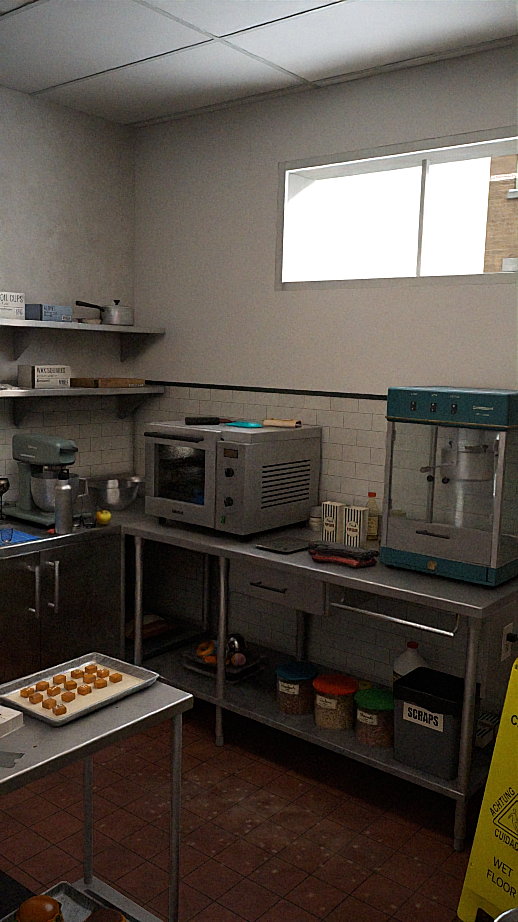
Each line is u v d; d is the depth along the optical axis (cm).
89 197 419.3
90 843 224.5
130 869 264.2
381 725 304.5
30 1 281.5
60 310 388.4
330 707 315.6
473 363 328.2
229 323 408.4
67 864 265.8
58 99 391.6
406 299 344.7
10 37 314.8
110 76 356.4
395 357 350.5
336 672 377.6
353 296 361.1
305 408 383.3
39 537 339.0
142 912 215.3
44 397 411.1
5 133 377.8
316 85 359.1
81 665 211.7
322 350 374.2
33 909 198.0
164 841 279.8
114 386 414.2
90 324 395.3
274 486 348.8
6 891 250.9
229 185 400.3
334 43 311.2
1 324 356.9
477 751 305.3
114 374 445.6
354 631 377.1
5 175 380.1
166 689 199.9
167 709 190.3
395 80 338.7
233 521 338.4
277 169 381.1
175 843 201.1
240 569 327.3
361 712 305.2
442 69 325.3
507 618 279.4
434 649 351.4
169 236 429.4
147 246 440.5
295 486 360.9
